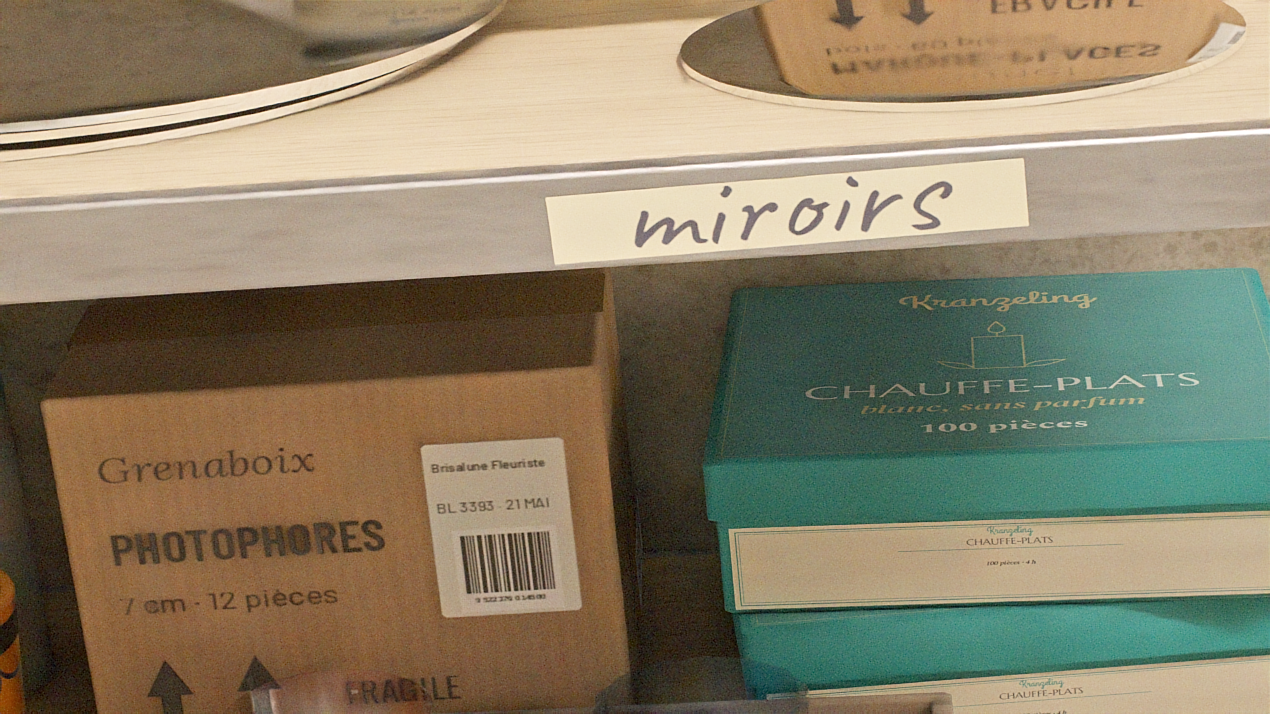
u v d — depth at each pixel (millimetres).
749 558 1122
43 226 801
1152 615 1122
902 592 1123
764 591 1127
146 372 1147
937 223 797
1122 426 1112
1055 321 1224
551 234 799
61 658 1290
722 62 871
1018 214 796
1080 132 796
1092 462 1095
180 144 844
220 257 804
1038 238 799
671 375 1350
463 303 1196
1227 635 1126
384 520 1142
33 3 969
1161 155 790
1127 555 1110
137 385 1134
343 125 851
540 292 1202
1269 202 795
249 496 1139
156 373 1145
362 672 1167
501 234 800
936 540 1114
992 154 790
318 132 846
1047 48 860
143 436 1131
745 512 1113
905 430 1123
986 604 1123
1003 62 849
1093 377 1161
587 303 1185
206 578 1152
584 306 1182
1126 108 812
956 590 1121
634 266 1330
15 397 1357
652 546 1381
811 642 1121
